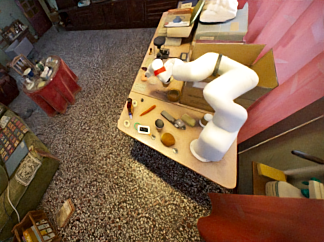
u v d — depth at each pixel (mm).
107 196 1436
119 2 2839
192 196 1176
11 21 5040
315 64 480
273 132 849
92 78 2711
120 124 1099
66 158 1902
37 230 1247
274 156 798
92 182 1578
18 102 3374
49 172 1648
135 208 1286
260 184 712
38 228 1273
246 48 717
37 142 1814
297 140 685
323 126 586
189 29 1106
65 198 1598
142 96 1166
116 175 1517
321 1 500
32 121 2702
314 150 598
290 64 645
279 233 524
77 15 3916
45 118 2591
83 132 2040
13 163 1711
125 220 1265
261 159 893
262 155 893
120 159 1598
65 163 1863
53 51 4354
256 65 714
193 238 1043
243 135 857
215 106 436
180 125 849
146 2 2520
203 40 1072
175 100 1003
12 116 2376
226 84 421
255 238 565
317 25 525
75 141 2005
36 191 1524
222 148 472
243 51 733
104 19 3398
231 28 985
